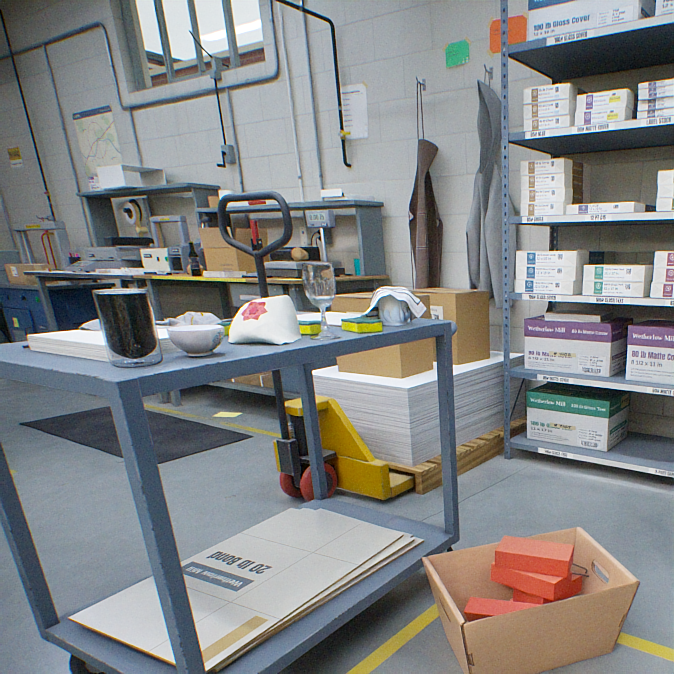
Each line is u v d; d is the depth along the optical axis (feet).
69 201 17.511
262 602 4.724
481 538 7.299
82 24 14.763
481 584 5.473
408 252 11.839
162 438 11.138
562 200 8.383
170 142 14.445
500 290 10.599
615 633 5.084
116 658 4.238
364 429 8.912
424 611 5.824
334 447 8.363
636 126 7.412
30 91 16.797
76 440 11.026
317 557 5.416
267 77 12.192
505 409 9.751
